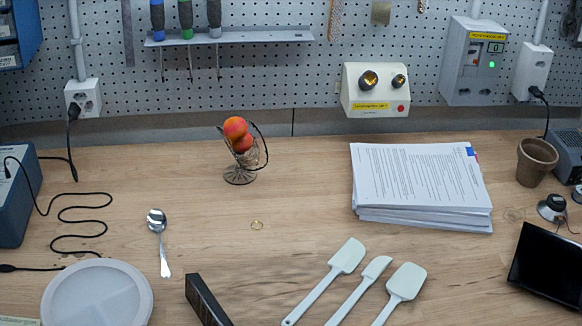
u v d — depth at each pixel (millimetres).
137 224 1002
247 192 1104
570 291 883
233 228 1012
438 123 1362
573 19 1127
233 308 851
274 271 926
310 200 1094
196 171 1154
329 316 848
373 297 886
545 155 1164
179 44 1002
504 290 901
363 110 1138
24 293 825
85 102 1048
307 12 1065
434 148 1154
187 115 1231
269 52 1110
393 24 1110
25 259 893
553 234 999
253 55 1109
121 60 1061
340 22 1060
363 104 1128
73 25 969
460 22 1074
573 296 872
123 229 987
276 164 1191
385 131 1352
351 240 991
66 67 1045
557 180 1199
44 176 1104
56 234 957
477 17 1101
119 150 1204
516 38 1173
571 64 1244
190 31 1008
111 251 936
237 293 879
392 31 1121
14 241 895
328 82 1179
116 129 1220
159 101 1139
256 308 855
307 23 1081
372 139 1299
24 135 1180
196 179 1130
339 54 1139
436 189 1046
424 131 1372
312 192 1116
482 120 1379
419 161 1118
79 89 1027
